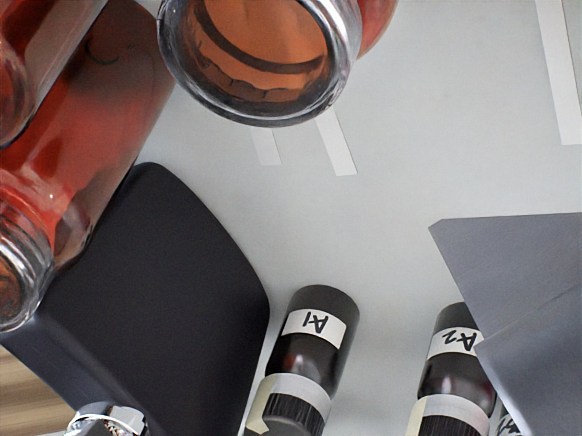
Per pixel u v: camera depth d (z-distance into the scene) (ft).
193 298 1.496
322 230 1.554
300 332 1.551
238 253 1.586
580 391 0.192
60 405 1.696
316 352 1.532
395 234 1.530
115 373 1.369
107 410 1.362
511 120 1.391
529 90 1.363
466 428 1.441
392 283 1.580
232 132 1.492
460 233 0.397
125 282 1.423
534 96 1.366
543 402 0.194
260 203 1.550
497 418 1.685
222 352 1.519
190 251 1.515
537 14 1.305
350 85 1.412
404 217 1.511
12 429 1.752
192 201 1.545
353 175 1.489
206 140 1.509
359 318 1.620
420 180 1.471
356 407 1.737
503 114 1.389
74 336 1.348
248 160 1.513
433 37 1.350
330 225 1.546
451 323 1.546
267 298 1.626
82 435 0.445
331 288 1.601
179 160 1.538
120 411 1.364
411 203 1.495
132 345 1.399
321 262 1.587
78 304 1.368
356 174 1.488
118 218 1.453
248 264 1.599
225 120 1.484
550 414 0.193
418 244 1.531
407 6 1.334
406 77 1.389
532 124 1.388
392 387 1.696
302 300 1.593
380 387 1.701
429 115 1.412
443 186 1.469
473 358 1.503
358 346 1.663
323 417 1.499
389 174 1.476
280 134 1.477
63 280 1.368
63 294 1.360
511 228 0.366
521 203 1.458
